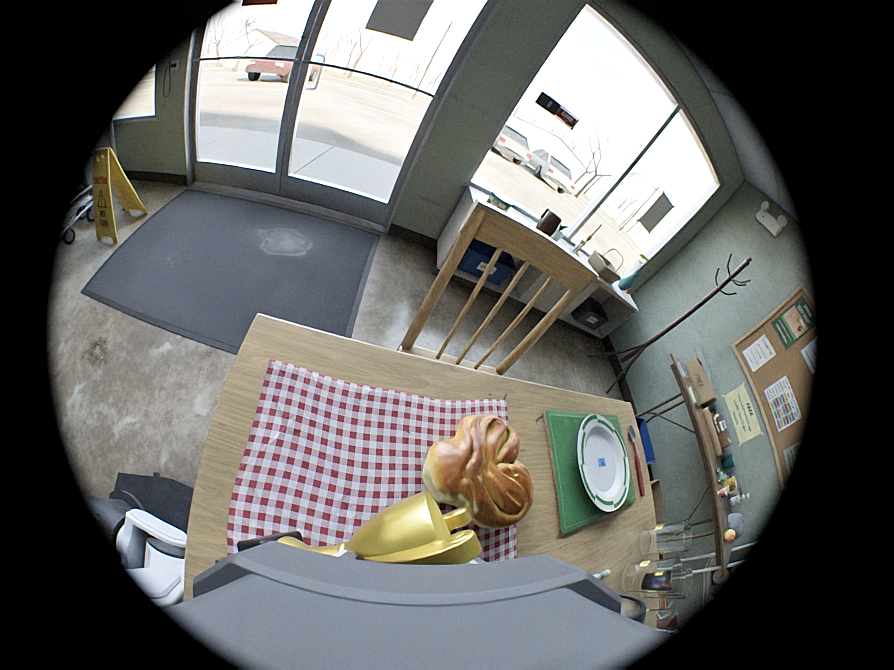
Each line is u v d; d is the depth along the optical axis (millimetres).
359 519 207
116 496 246
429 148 1278
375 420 278
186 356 749
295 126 1132
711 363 1221
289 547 51
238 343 901
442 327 1479
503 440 297
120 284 656
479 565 54
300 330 300
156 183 1055
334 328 1165
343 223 1656
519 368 1566
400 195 1545
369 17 623
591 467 358
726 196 1019
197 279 933
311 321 1129
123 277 679
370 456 252
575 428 402
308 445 230
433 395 331
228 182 1346
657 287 1859
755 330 857
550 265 555
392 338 1284
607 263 1818
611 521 316
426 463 256
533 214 1658
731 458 789
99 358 472
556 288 1737
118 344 563
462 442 270
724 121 552
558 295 1794
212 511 144
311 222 1523
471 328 1582
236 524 149
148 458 469
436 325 1467
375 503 224
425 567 53
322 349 300
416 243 1863
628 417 520
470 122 1132
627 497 356
